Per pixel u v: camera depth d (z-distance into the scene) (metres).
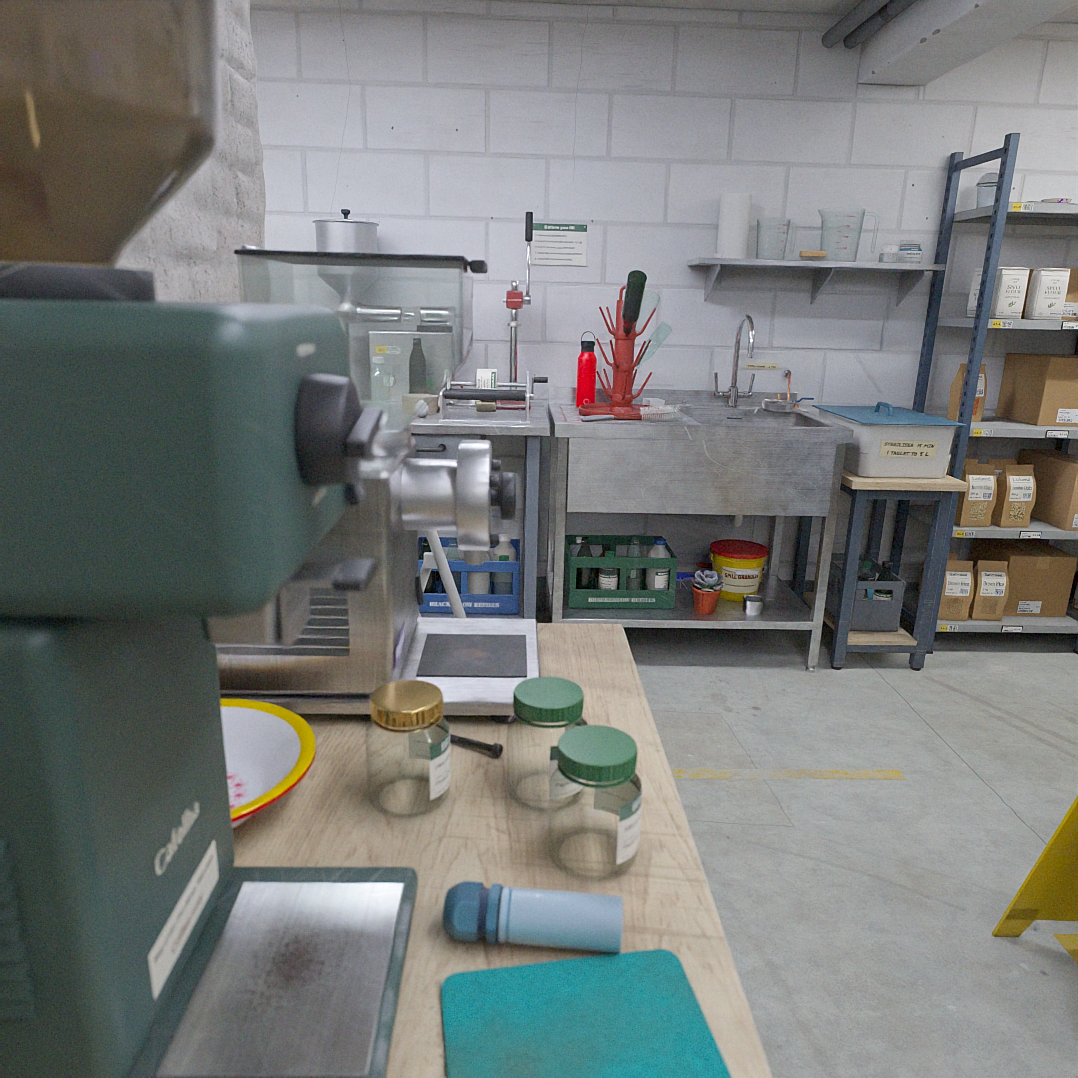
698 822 2.100
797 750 2.456
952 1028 1.513
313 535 0.410
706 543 3.449
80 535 0.324
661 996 0.528
